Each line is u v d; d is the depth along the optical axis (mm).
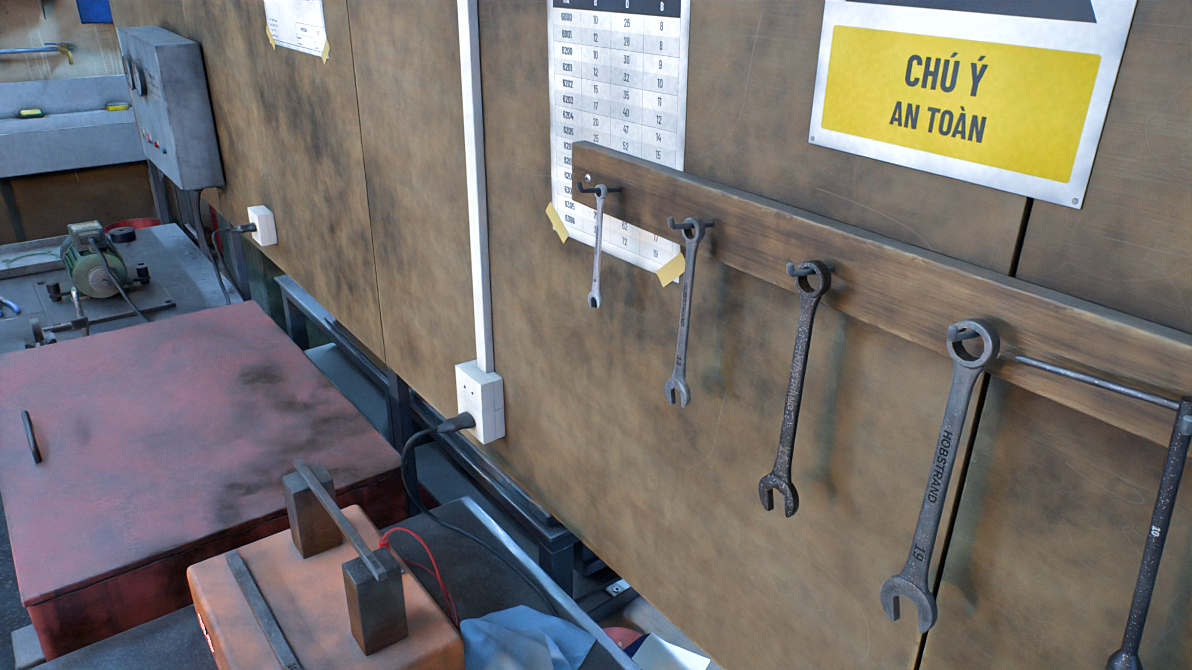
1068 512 533
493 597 1119
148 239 2659
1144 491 492
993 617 598
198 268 2442
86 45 4133
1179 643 498
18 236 4245
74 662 1009
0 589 2307
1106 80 453
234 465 1272
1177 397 447
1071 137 474
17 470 1251
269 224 1840
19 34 3961
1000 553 580
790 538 750
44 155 3836
